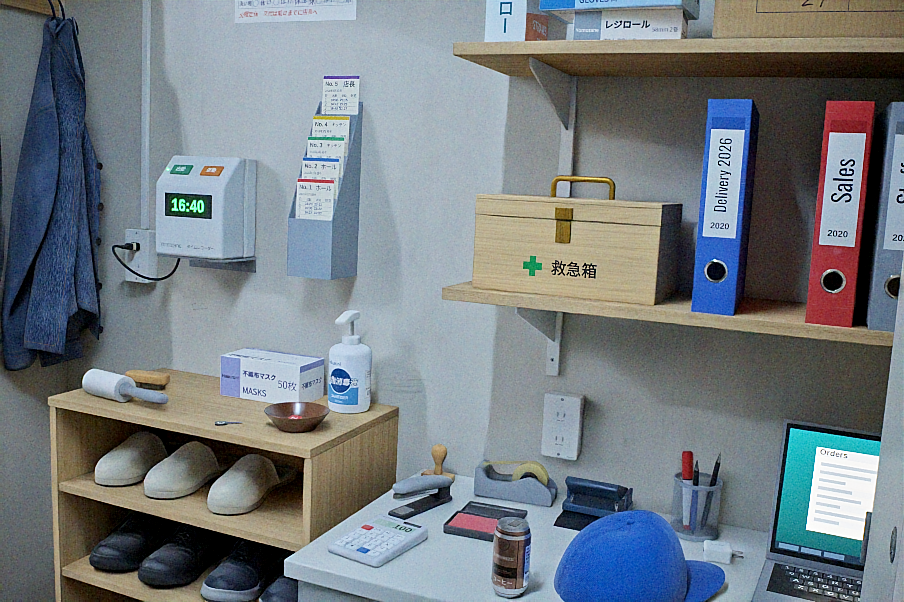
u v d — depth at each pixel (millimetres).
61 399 1708
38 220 1849
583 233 1347
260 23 1821
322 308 1834
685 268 1525
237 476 1674
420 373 1757
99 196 1958
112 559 1746
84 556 1830
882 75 1332
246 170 1824
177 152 1944
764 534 1502
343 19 1740
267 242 1872
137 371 1829
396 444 1789
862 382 1428
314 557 1334
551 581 1290
